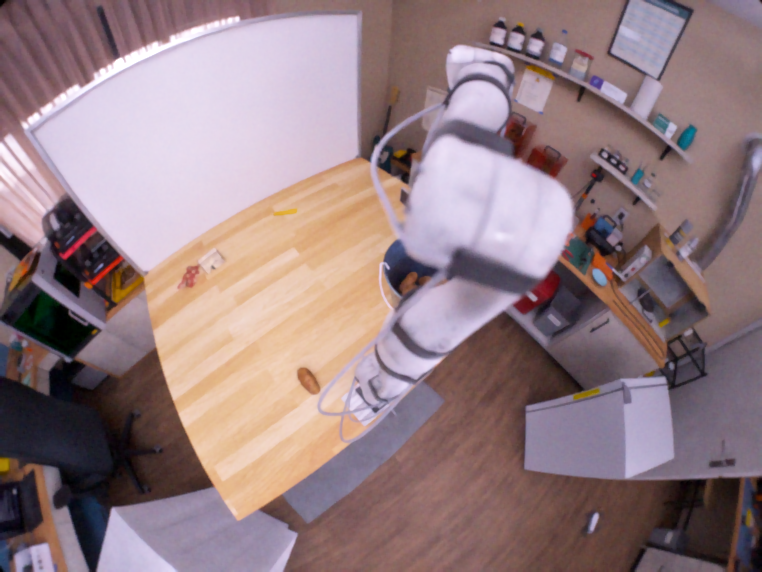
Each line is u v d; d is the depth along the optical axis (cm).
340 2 105.4
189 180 89.3
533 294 153.6
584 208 132.5
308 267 104.1
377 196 132.5
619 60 56.9
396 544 96.8
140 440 107.9
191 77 57.6
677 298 86.4
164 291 93.0
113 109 41.5
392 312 29.8
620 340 102.9
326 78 99.3
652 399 65.3
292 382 78.0
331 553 91.0
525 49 94.4
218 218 115.4
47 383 59.5
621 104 65.5
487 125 19.2
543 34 78.7
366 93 190.5
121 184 63.1
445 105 23.2
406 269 97.3
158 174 75.2
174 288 94.3
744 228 37.5
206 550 45.2
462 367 160.6
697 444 48.0
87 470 45.6
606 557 65.7
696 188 58.3
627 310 98.1
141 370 137.2
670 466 57.1
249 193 119.9
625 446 56.6
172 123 65.6
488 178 11.7
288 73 85.2
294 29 68.5
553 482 113.3
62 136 29.5
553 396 148.1
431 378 156.0
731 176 35.8
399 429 137.1
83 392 111.1
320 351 84.8
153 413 121.9
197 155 84.4
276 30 64.4
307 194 131.7
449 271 14.1
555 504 103.7
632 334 94.4
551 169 137.4
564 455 90.9
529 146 140.1
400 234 14.9
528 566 78.8
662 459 48.5
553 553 81.0
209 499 83.7
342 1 105.3
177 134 70.7
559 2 55.7
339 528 101.3
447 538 98.4
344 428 71.1
